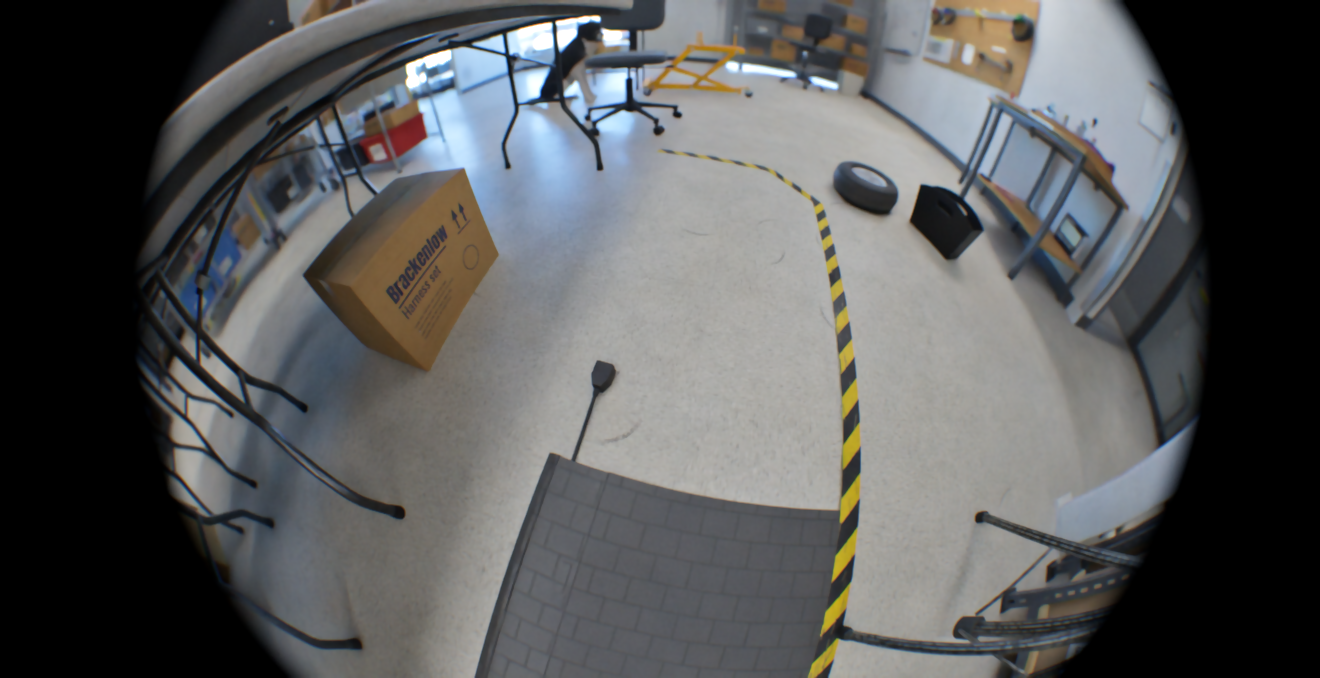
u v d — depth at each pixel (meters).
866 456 0.510
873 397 0.599
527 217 1.028
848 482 0.474
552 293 0.788
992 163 1.475
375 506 0.305
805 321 0.745
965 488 0.412
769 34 3.461
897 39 2.614
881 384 0.620
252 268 0.913
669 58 4.537
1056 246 0.760
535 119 1.928
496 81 4.262
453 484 0.445
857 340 0.705
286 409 0.416
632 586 0.360
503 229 0.982
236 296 0.692
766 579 0.366
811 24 2.864
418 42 0.316
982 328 0.725
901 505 0.426
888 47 2.924
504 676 0.185
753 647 0.275
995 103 1.044
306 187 1.250
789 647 0.266
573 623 0.295
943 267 0.927
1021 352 0.646
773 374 0.647
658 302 0.776
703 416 0.584
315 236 1.078
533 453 0.515
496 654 0.217
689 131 1.635
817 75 4.130
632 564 0.386
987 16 0.880
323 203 1.427
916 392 0.597
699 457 0.529
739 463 0.520
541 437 0.539
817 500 0.462
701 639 0.293
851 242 0.979
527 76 4.071
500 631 0.254
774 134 1.700
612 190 1.144
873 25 3.048
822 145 1.657
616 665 0.250
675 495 0.476
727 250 0.916
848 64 3.456
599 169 1.254
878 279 0.859
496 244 0.927
